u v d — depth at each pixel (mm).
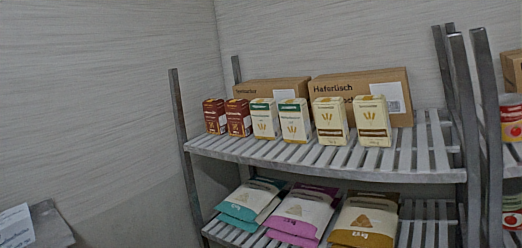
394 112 834
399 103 828
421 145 657
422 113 889
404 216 817
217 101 1113
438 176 506
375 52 1076
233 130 1033
